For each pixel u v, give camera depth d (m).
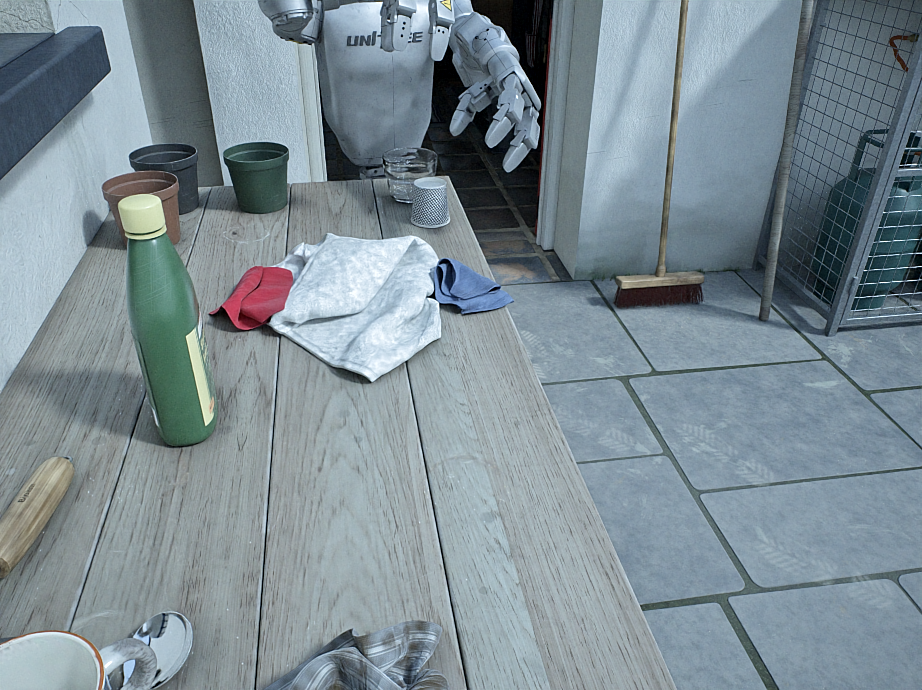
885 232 2.455
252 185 1.138
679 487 1.879
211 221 1.143
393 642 0.476
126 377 0.790
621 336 2.492
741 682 1.426
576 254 2.782
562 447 0.701
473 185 3.697
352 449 0.695
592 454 1.982
